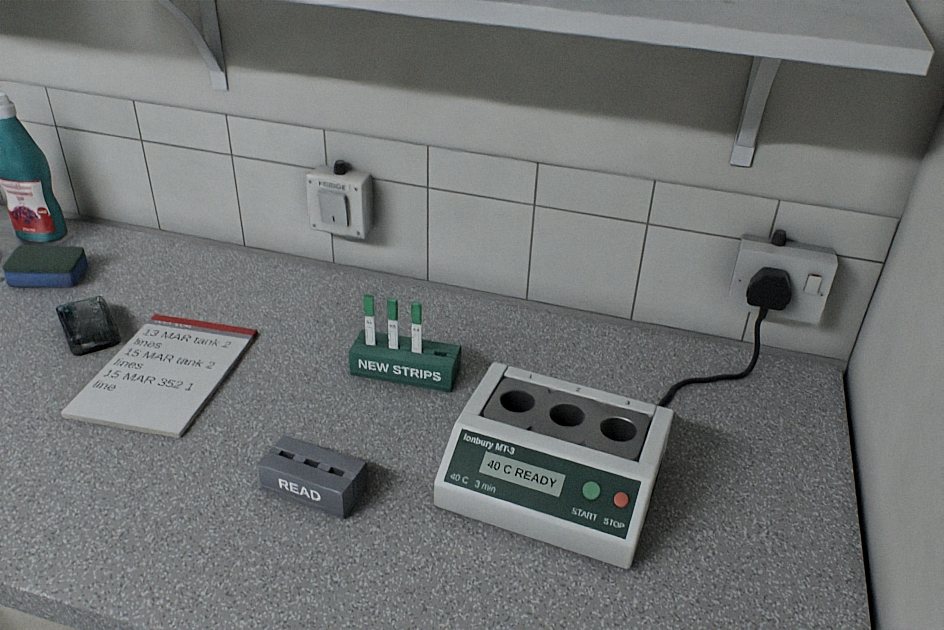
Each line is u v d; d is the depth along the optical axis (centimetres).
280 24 107.1
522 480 82.0
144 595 75.6
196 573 77.8
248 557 79.6
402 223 117.8
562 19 74.9
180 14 102.8
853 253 101.2
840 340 108.1
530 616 75.3
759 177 100.0
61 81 122.1
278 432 94.3
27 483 86.4
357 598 76.2
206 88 115.5
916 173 94.5
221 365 102.7
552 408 88.4
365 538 82.1
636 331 113.8
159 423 93.6
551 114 103.2
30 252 118.4
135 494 85.7
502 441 83.9
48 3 115.4
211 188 124.2
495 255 116.2
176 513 83.8
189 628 73.0
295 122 114.4
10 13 118.1
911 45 68.7
